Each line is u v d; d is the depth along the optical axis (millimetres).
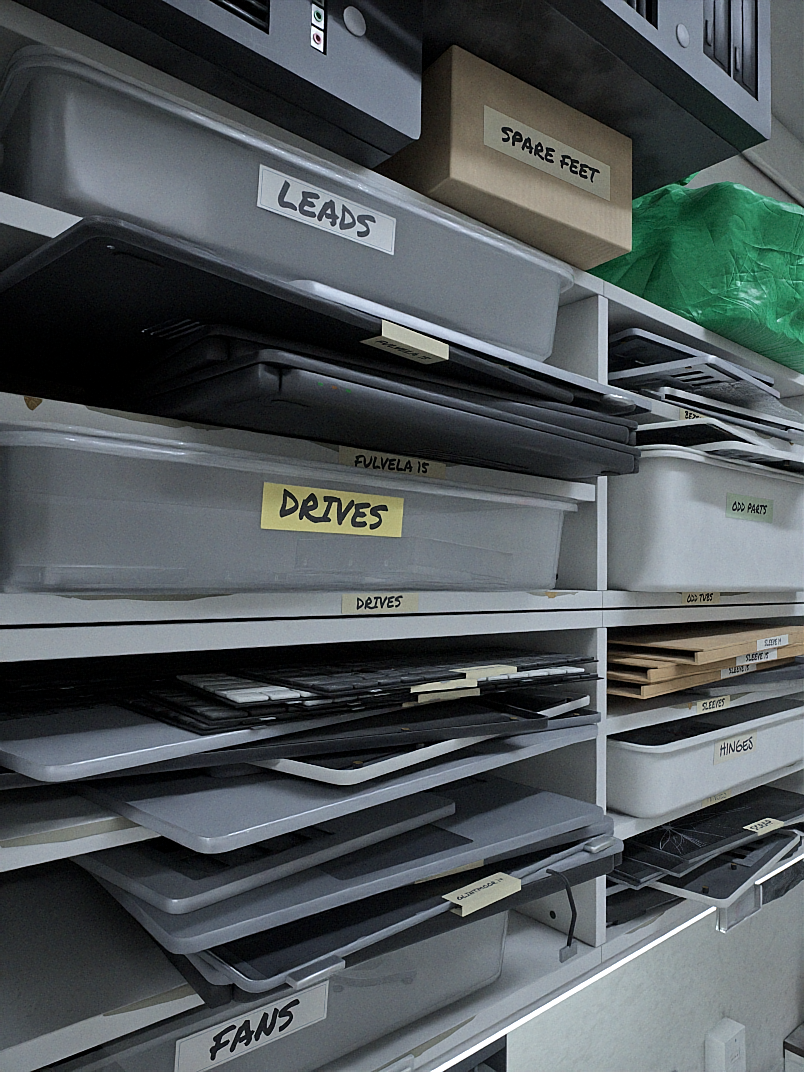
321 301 359
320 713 452
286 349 397
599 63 533
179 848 489
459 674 509
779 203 759
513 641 721
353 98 429
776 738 849
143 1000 382
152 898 380
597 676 612
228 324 382
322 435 452
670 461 663
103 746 369
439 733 457
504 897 484
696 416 782
